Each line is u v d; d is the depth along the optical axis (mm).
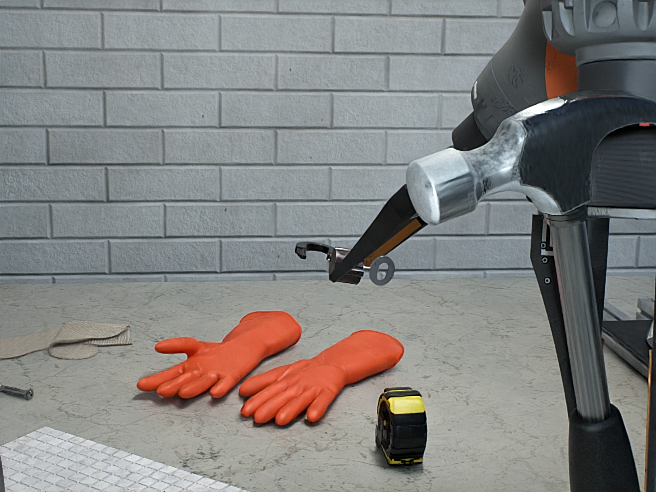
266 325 1479
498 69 825
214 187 2047
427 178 382
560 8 467
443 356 1490
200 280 2088
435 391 1352
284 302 1748
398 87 2046
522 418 1268
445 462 1140
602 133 399
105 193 2024
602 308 506
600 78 468
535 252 509
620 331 1472
